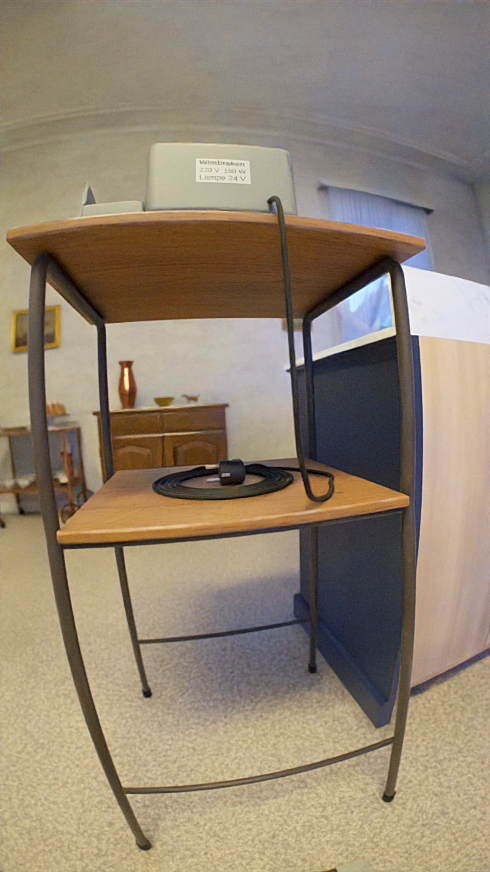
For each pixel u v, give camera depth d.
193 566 1.557
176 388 2.627
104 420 0.612
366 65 1.608
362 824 0.350
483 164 2.609
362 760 0.508
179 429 2.268
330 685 0.762
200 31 1.303
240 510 0.364
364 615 0.701
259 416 2.776
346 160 2.739
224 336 2.667
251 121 2.401
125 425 2.194
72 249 0.308
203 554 1.695
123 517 0.350
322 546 0.913
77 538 0.304
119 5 0.927
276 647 0.949
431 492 0.550
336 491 0.419
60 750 0.509
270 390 2.776
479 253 3.136
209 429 2.312
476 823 0.275
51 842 0.267
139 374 2.561
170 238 0.320
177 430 2.266
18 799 0.341
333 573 0.852
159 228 0.296
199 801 0.430
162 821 0.374
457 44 1.142
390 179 2.848
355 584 0.742
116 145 2.304
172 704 0.712
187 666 0.867
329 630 0.880
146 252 0.346
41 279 0.289
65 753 0.504
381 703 0.588
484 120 1.924
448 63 1.375
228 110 2.216
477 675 0.679
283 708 0.695
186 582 1.399
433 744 0.505
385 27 1.170
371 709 0.619
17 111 1.660
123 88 1.779
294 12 1.140
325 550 0.895
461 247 3.076
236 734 0.617
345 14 1.111
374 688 0.632
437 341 0.531
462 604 0.606
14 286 2.277
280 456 2.838
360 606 0.719
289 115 2.307
